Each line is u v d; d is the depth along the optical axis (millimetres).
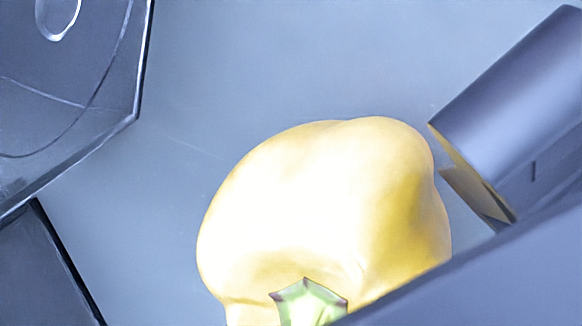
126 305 243
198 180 221
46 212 240
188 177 221
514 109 95
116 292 242
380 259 146
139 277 238
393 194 152
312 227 145
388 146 160
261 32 201
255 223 151
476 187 115
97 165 229
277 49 201
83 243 240
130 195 229
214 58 207
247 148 213
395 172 156
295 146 166
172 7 205
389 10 189
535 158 94
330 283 153
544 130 94
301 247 147
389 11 190
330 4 193
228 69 207
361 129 163
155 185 225
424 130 197
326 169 151
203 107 213
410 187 158
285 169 159
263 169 162
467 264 57
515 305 57
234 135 213
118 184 229
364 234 145
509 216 110
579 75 94
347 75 198
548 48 96
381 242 147
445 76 191
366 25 192
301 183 150
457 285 57
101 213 234
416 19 188
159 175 224
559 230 56
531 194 86
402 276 150
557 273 57
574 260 56
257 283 157
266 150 167
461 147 97
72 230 239
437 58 190
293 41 199
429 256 157
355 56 196
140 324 244
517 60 98
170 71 212
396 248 150
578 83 93
